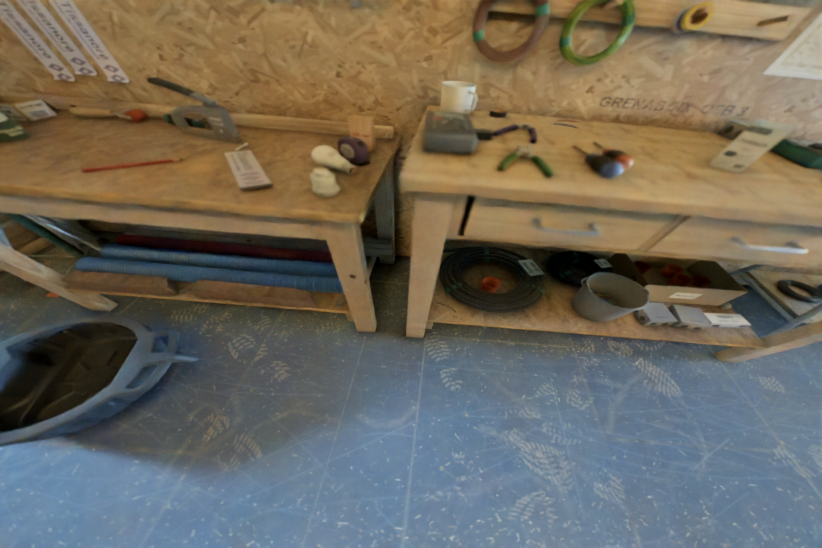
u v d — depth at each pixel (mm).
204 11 679
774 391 1066
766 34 639
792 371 1139
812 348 1235
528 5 622
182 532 671
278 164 675
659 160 606
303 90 817
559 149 611
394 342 1100
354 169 660
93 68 801
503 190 455
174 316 1113
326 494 743
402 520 717
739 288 1063
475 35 655
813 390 1082
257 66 772
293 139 805
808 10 603
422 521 718
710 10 567
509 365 1064
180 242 1097
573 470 826
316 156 645
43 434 686
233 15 682
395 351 1071
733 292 1042
